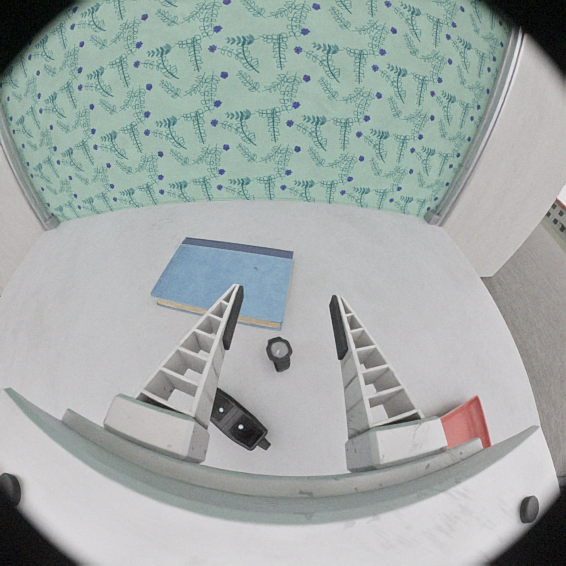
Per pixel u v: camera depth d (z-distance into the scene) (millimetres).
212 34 182
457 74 202
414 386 244
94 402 180
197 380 234
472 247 1226
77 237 387
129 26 110
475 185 764
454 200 476
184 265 316
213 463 170
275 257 343
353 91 297
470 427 184
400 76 251
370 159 432
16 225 511
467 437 175
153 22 124
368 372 59
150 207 478
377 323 312
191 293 283
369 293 351
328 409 225
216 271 313
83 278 308
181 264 316
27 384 146
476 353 278
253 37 200
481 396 221
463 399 223
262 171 454
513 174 650
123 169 377
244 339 279
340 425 212
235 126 356
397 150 405
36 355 185
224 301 82
